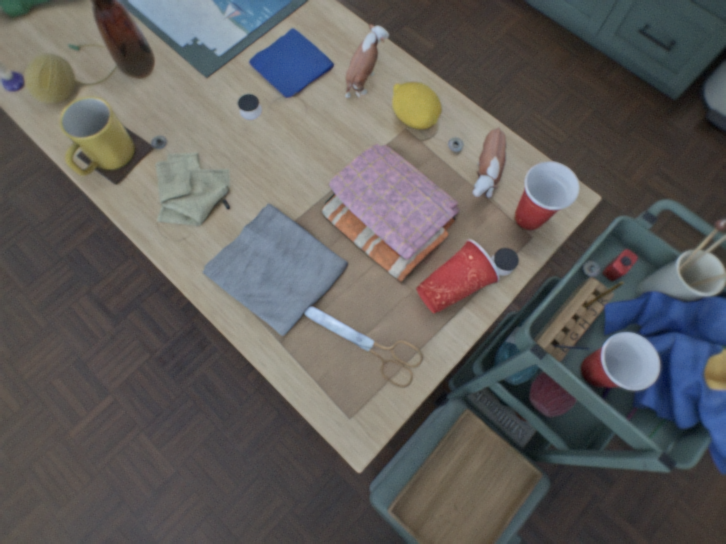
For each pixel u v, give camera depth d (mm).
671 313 758
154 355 1500
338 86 933
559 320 781
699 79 1862
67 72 886
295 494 1374
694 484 1392
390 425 730
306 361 755
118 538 1335
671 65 1689
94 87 927
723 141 1771
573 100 1825
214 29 967
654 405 737
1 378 1473
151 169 870
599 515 1363
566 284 854
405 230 789
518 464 1058
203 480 1384
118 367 1487
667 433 773
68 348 1504
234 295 780
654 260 851
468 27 1936
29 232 1631
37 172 1706
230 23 972
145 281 1578
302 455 1408
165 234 829
